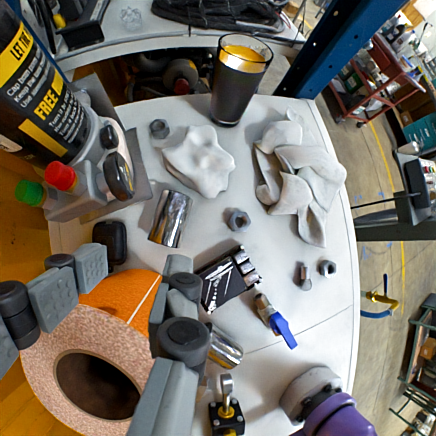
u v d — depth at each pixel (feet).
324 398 0.680
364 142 5.274
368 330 4.710
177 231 0.694
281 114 0.988
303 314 0.913
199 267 0.830
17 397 0.327
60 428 0.471
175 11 0.593
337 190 0.983
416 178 1.070
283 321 0.657
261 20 0.711
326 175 0.875
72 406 0.243
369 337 4.717
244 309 0.854
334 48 0.567
